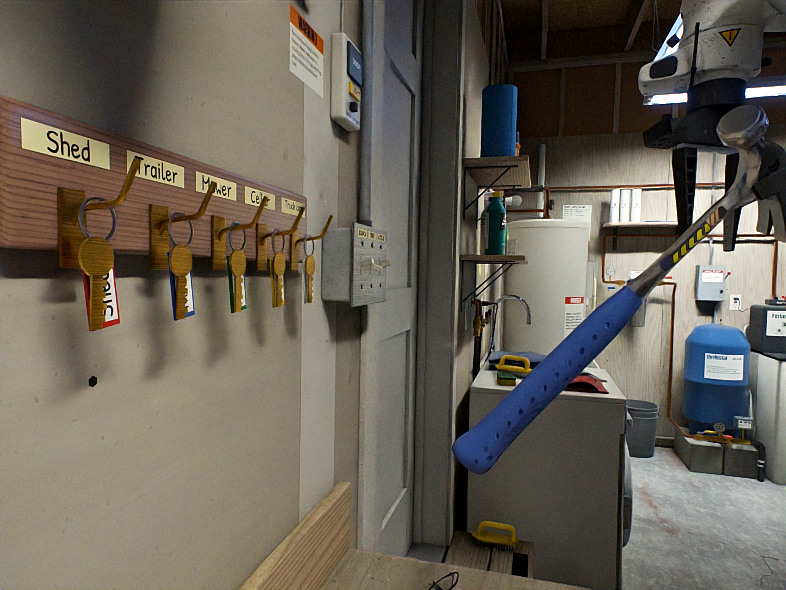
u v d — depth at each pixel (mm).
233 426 532
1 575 308
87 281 313
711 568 2503
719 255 4061
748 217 4003
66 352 342
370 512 956
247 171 543
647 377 4223
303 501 701
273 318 606
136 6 393
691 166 670
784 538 2816
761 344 3768
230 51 509
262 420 589
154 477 425
